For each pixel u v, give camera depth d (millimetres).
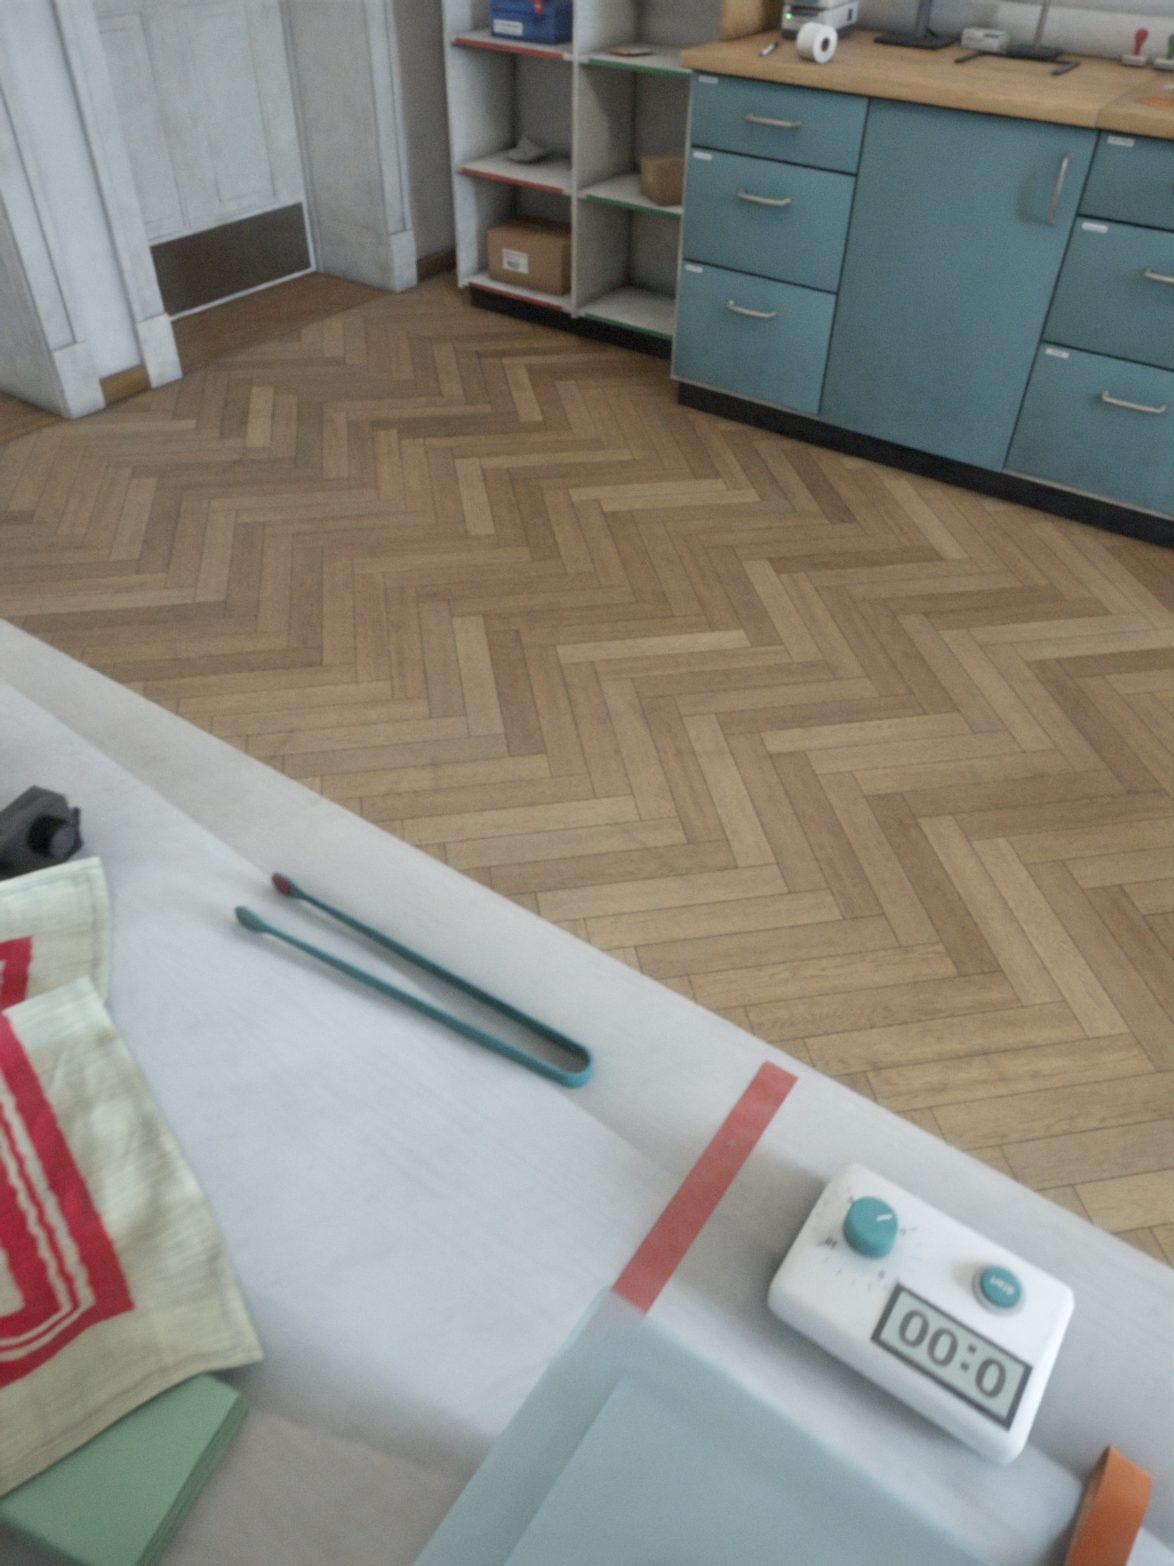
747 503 2880
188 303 3768
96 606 2466
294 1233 490
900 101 2500
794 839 1960
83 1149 517
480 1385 446
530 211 3904
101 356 3197
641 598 2533
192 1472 407
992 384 2716
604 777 2073
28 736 739
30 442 3060
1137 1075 1611
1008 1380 427
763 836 1964
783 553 2695
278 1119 532
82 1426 415
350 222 3945
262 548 2666
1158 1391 449
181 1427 417
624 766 2097
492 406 3298
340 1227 493
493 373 3482
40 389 3172
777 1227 497
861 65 2590
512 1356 454
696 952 1765
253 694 2241
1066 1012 1692
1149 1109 1570
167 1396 425
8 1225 490
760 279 2911
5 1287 470
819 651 2390
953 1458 430
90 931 614
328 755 2105
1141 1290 479
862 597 2554
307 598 2507
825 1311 446
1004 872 1909
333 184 3897
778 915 1826
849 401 2952
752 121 2672
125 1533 392
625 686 2284
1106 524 2799
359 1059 558
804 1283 454
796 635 2434
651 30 3331
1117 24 2659
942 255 2623
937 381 2789
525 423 3215
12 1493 400
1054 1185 1481
